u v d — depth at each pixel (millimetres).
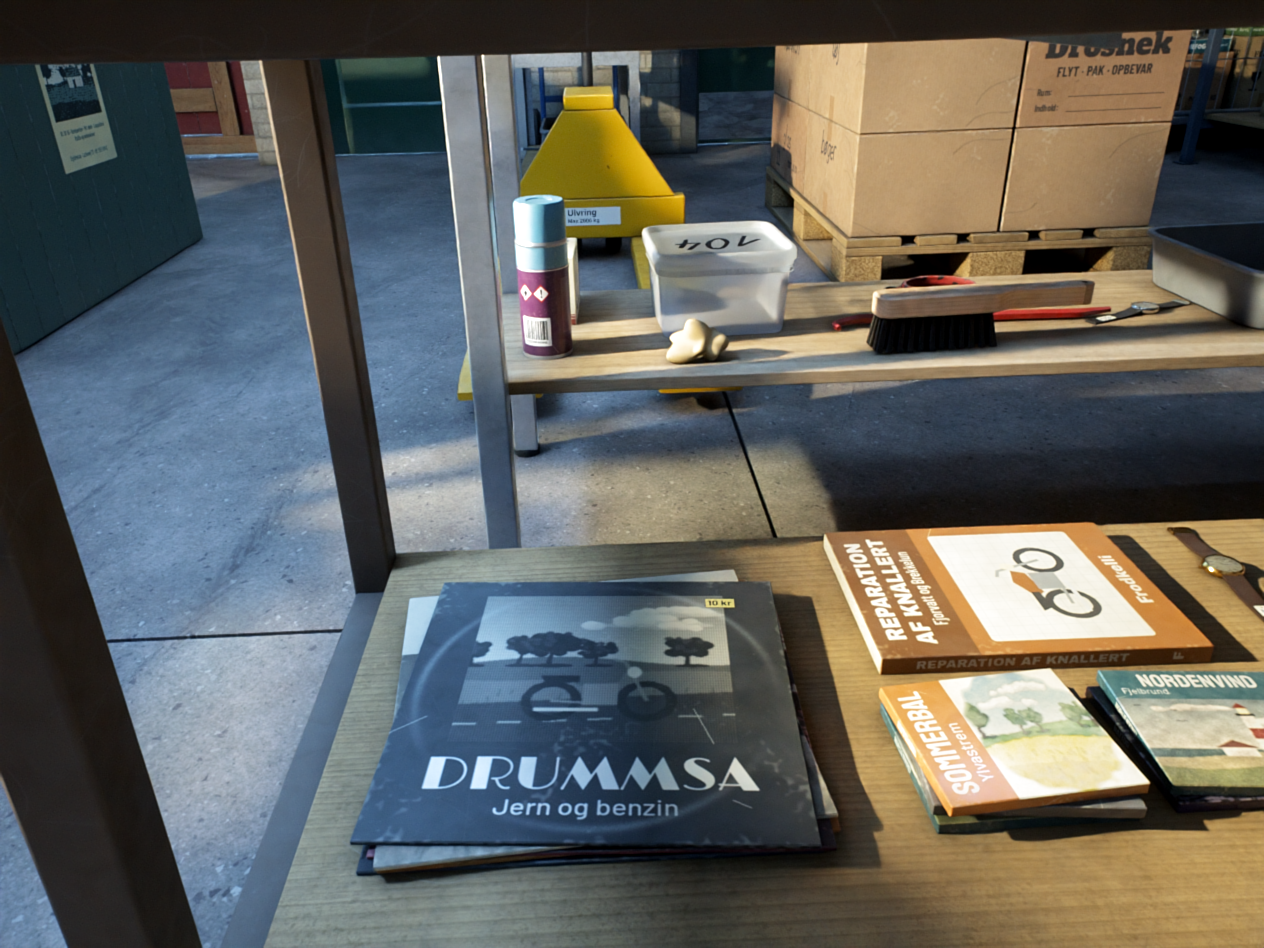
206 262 3017
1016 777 664
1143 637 821
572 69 4648
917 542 969
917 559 940
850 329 1332
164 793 984
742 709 747
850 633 865
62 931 449
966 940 586
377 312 2489
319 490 1585
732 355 1250
